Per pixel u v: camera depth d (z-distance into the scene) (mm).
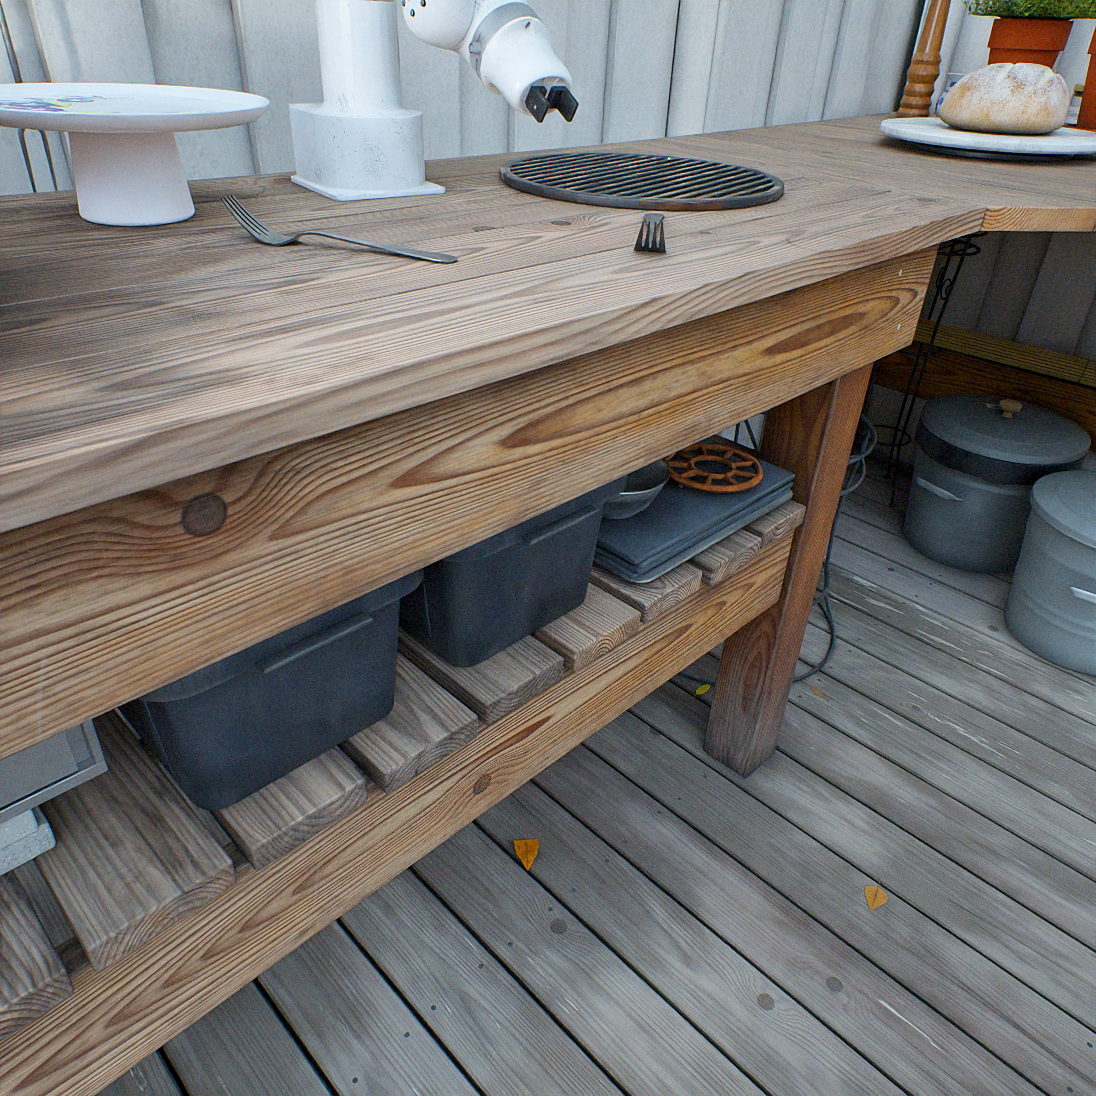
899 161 1299
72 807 665
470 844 1285
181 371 461
